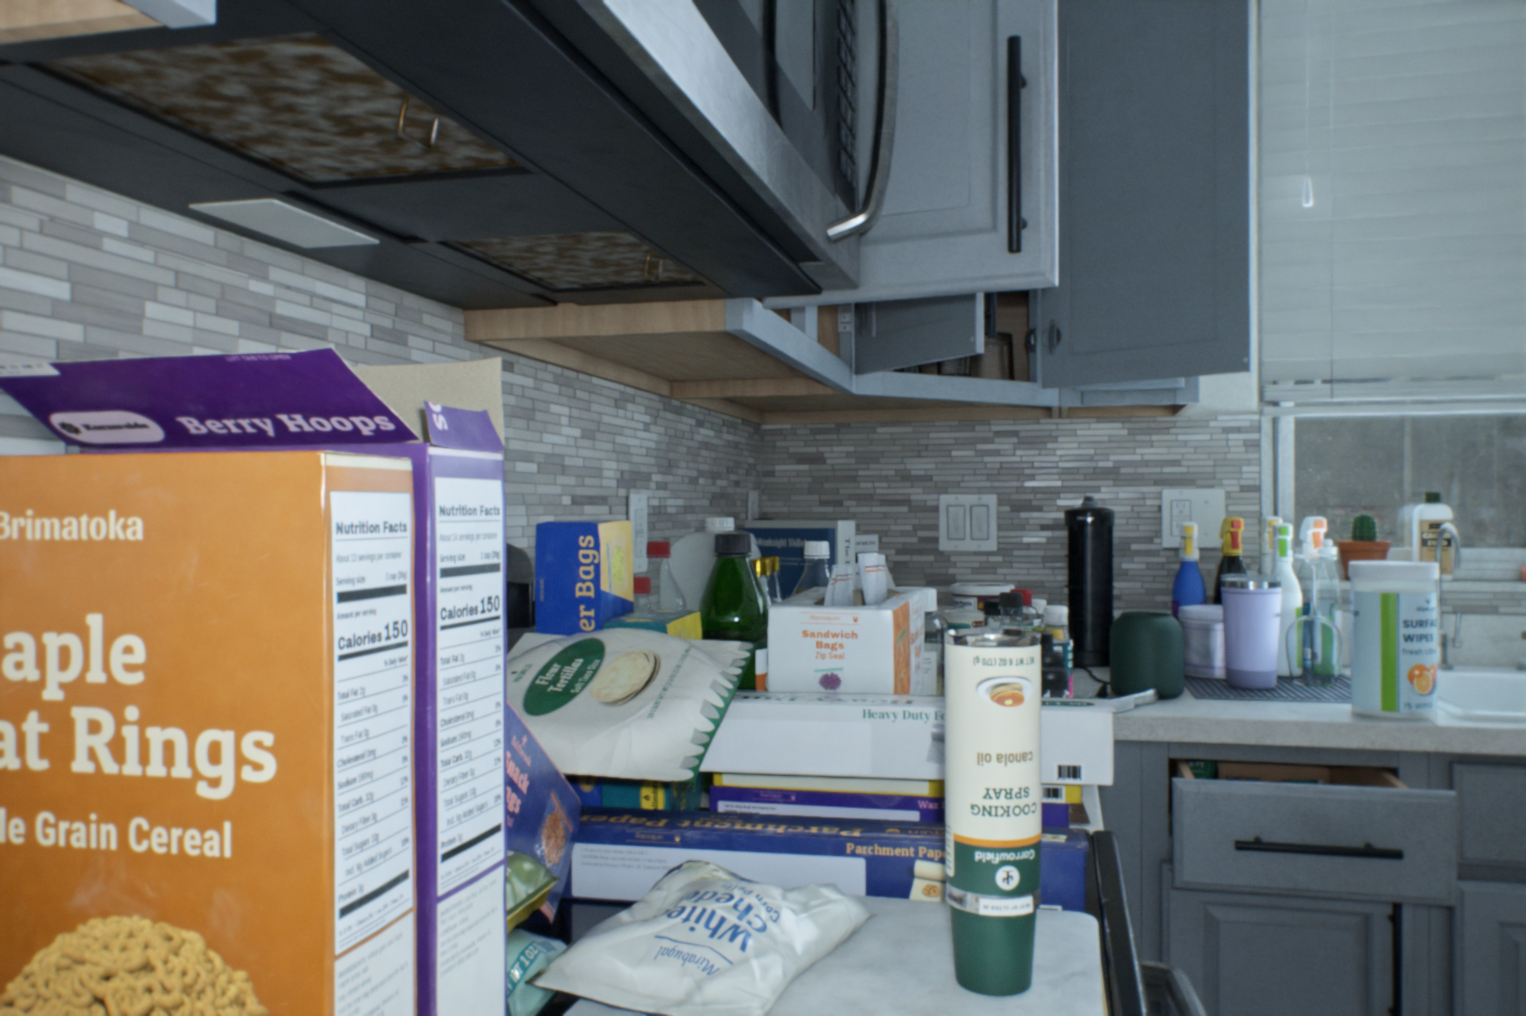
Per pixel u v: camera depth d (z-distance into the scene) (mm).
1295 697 1834
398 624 512
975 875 664
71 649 484
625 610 1173
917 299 1675
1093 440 2348
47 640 486
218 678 470
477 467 580
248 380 512
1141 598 2328
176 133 656
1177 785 1541
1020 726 663
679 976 642
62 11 435
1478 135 2223
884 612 1001
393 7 493
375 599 494
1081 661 2238
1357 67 2265
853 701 958
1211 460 2297
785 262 1005
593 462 1593
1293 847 1473
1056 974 699
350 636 476
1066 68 1997
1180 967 1718
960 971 678
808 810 1037
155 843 475
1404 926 1650
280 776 464
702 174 763
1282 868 1509
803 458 2484
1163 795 1743
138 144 676
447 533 553
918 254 1133
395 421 524
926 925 783
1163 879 1727
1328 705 1792
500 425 612
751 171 748
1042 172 1086
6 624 491
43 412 560
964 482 2405
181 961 473
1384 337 2250
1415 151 2239
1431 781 1661
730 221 861
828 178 999
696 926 670
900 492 2437
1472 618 2181
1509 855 1621
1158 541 2320
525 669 975
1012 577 2384
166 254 830
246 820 467
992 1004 657
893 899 836
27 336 716
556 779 850
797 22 951
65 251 743
